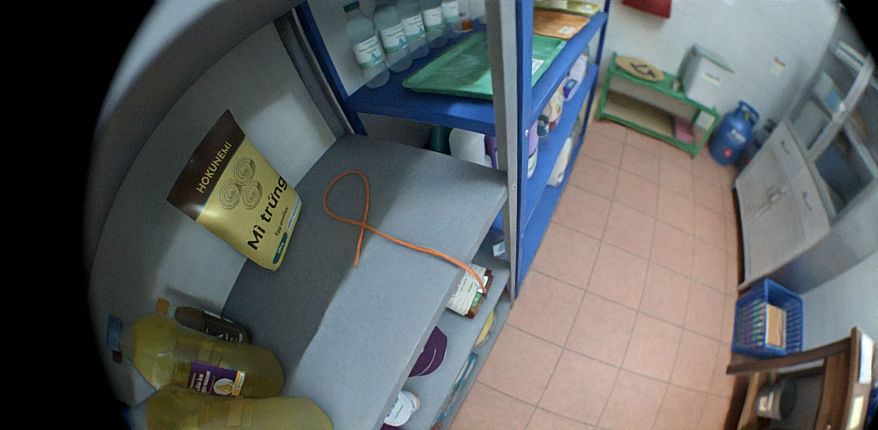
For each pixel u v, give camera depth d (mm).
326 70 366
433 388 578
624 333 1061
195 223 226
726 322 999
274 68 270
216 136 190
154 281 139
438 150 565
